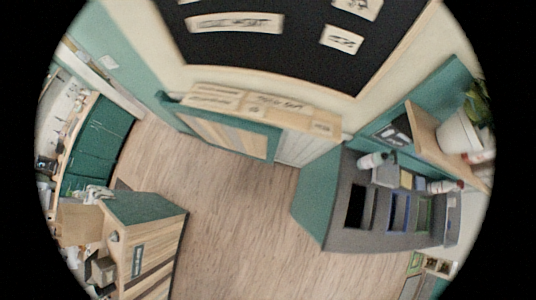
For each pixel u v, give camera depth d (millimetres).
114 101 1158
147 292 520
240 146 1061
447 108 170
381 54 191
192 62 393
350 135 543
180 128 1458
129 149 1569
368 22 146
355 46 200
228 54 339
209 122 749
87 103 849
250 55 328
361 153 598
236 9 200
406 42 131
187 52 347
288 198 1380
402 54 166
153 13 189
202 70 440
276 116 459
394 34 137
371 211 567
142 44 314
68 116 699
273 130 595
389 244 420
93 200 472
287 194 1395
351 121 474
